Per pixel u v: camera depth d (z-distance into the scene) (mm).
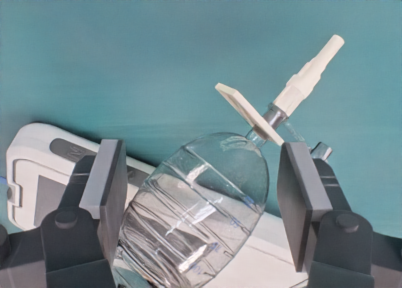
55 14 192
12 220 319
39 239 112
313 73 153
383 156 211
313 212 119
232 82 197
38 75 227
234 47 182
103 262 92
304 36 169
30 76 229
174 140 242
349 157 217
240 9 167
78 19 191
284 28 169
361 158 216
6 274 104
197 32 181
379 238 115
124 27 188
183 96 213
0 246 103
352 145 210
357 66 174
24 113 257
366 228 111
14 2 192
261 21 169
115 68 209
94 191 123
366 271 98
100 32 194
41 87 234
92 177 128
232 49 183
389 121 193
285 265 266
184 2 171
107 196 121
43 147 243
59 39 203
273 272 278
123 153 148
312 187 126
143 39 191
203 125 226
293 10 162
